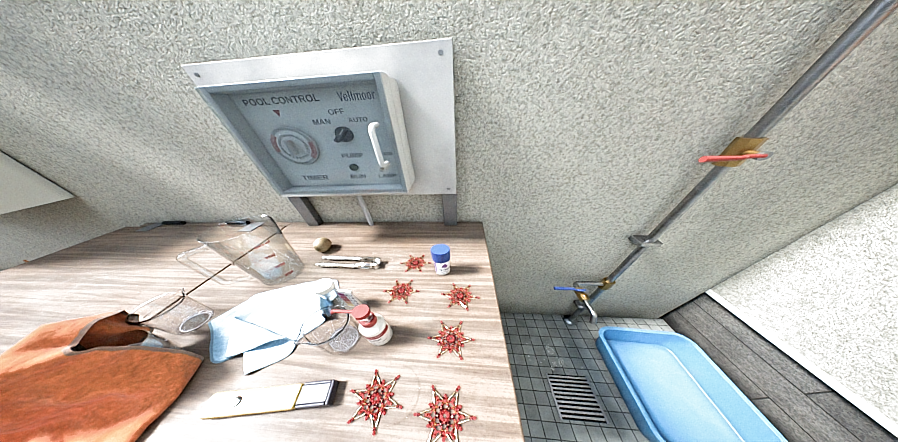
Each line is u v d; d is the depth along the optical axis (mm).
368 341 328
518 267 822
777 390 673
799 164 458
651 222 607
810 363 590
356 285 436
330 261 513
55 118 512
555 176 524
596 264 771
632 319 1059
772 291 664
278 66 365
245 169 580
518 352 950
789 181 488
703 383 790
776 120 367
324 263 489
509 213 623
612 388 813
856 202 513
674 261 725
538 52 357
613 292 904
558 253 741
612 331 922
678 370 850
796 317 617
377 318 298
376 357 306
